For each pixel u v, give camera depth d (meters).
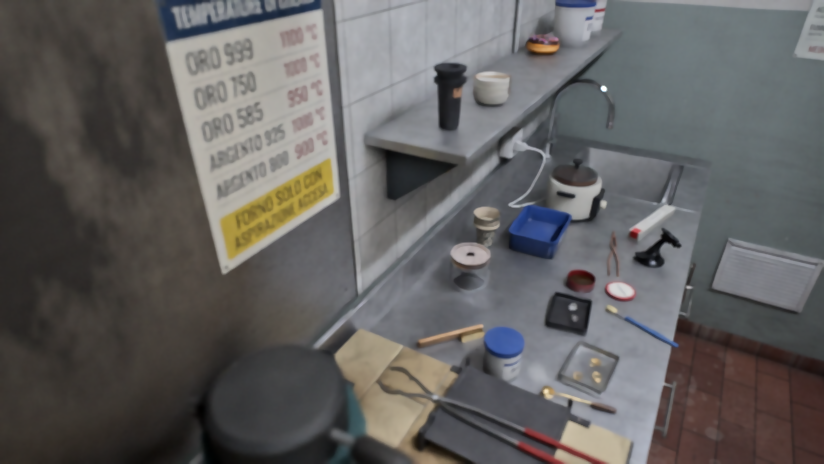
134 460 0.754
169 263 0.719
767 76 1.877
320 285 1.055
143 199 0.659
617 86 2.154
